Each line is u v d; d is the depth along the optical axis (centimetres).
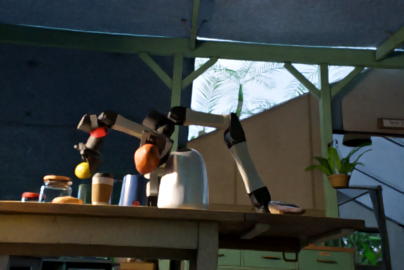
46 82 511.8
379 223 635.6
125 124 195.3
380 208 633.9
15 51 472.2
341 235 134.1
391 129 447.6
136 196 173.2
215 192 414.2
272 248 162.7
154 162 145.6
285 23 397.3
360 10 369.8
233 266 327.1
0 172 714.2
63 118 571.6
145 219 131.2
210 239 129.4
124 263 371.7
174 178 143.6
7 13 416.7
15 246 191.4
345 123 445.3
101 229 129.5
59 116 568.2
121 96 530.5
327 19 386.9
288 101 450.1
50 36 438.0
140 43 441.6
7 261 403.8
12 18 429.3
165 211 127.4
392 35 419.6
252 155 428.6
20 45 464.7
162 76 432.0
